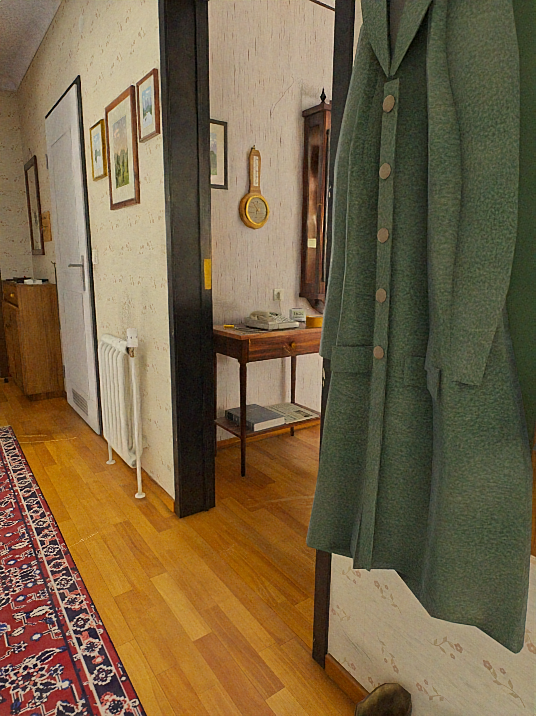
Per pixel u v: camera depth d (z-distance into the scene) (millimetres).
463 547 668
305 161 2686
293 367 2821
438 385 648
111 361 2150
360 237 752
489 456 640
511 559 656
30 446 2711
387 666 1059
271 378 2840
